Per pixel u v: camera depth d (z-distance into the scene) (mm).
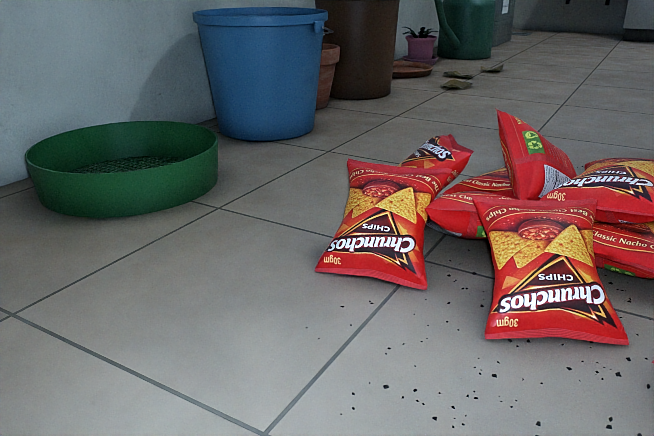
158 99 1197
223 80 1131
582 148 1124
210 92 1332
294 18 1064
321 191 913
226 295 625
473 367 511
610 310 535
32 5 923
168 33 1184
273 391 483
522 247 568
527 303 539
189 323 576
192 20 1236
